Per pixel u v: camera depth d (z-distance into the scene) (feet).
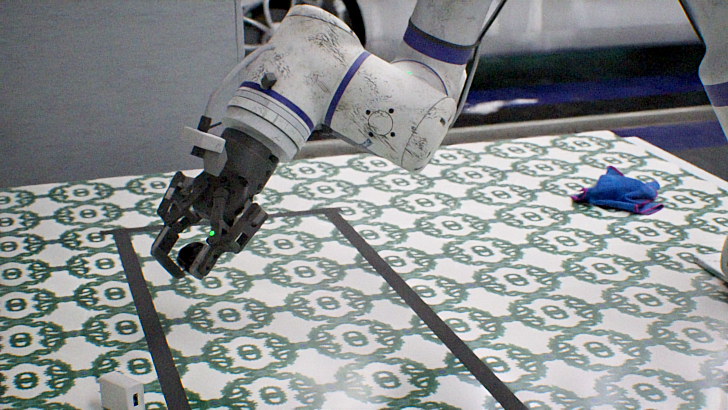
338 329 5.317
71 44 7.776
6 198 7.154
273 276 5.914
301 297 5.662
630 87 21.908
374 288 5.746
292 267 6.021
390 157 5.345
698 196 6.915
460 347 5.117
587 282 5.756
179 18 7.910
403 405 4.646
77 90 7.852
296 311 5.510
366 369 4.943
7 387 4.846
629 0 21.289
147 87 7.960
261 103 5.240
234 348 5.155
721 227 6.424
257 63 5.360
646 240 6.267
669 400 4.631
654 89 21.727
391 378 4.862
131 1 7.809
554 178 7.292
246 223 5.138
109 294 5.740
